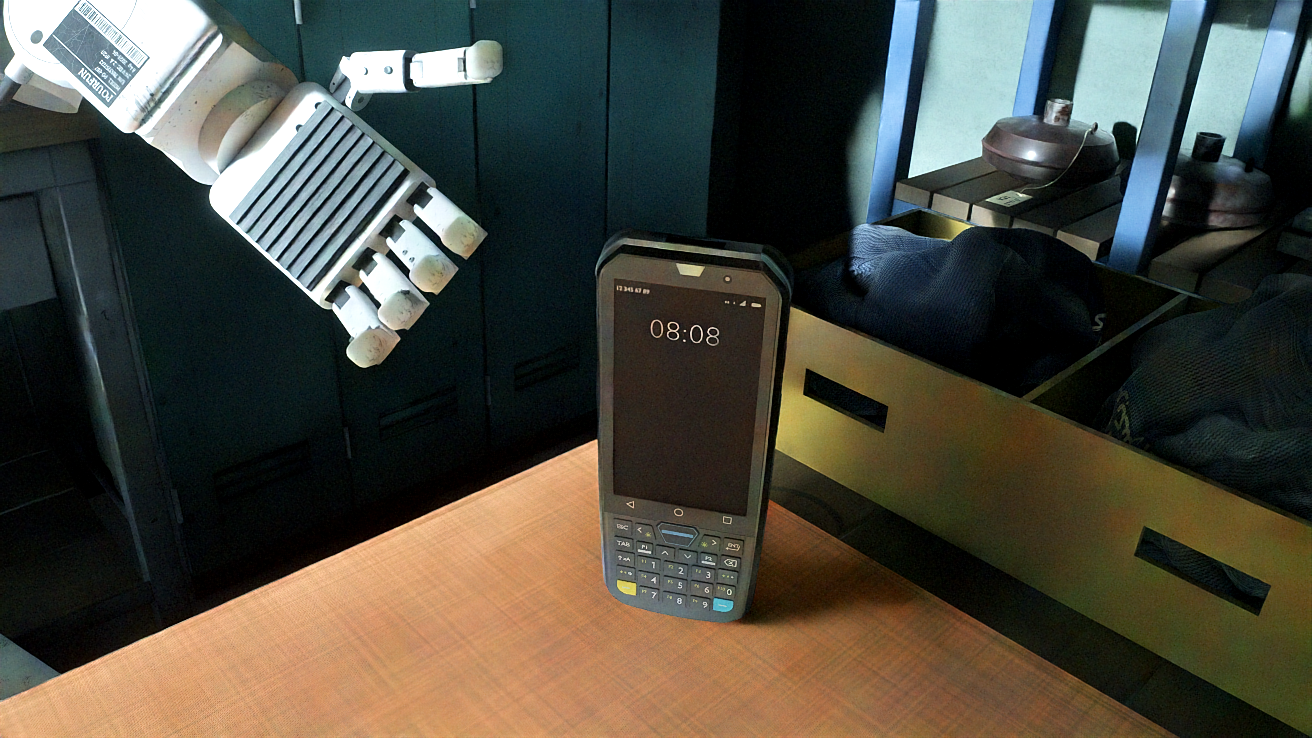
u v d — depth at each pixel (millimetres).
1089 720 443
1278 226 1693
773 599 509
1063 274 609
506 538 545
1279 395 492
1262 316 502
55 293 1138
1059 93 2111
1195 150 1678
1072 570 507
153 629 1576
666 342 417
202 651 458
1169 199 1630
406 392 1736
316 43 1398
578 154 1814
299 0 1354
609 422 442
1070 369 538
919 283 573
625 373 429
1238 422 494
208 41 440
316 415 1624
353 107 479
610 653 470
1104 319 618
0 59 478
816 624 494
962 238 569
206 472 1520
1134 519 474
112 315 1190
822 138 2604
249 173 469
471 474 1981
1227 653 457
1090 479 485
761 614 499
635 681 455
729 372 417
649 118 1904
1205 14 1362
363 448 1715
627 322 416
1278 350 500
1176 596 469
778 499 592
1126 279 669
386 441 1744
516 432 1961
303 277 457
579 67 1742
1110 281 678
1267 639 441
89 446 1843
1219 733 440
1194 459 492
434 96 1563
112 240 1324
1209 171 1627
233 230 1413
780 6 2576
